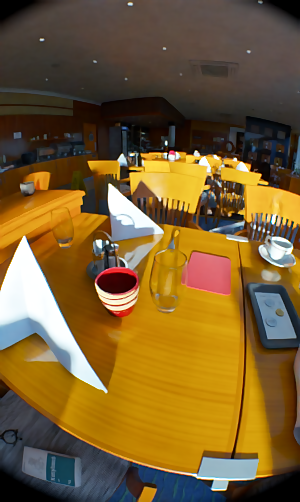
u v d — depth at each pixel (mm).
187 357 304
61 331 249
